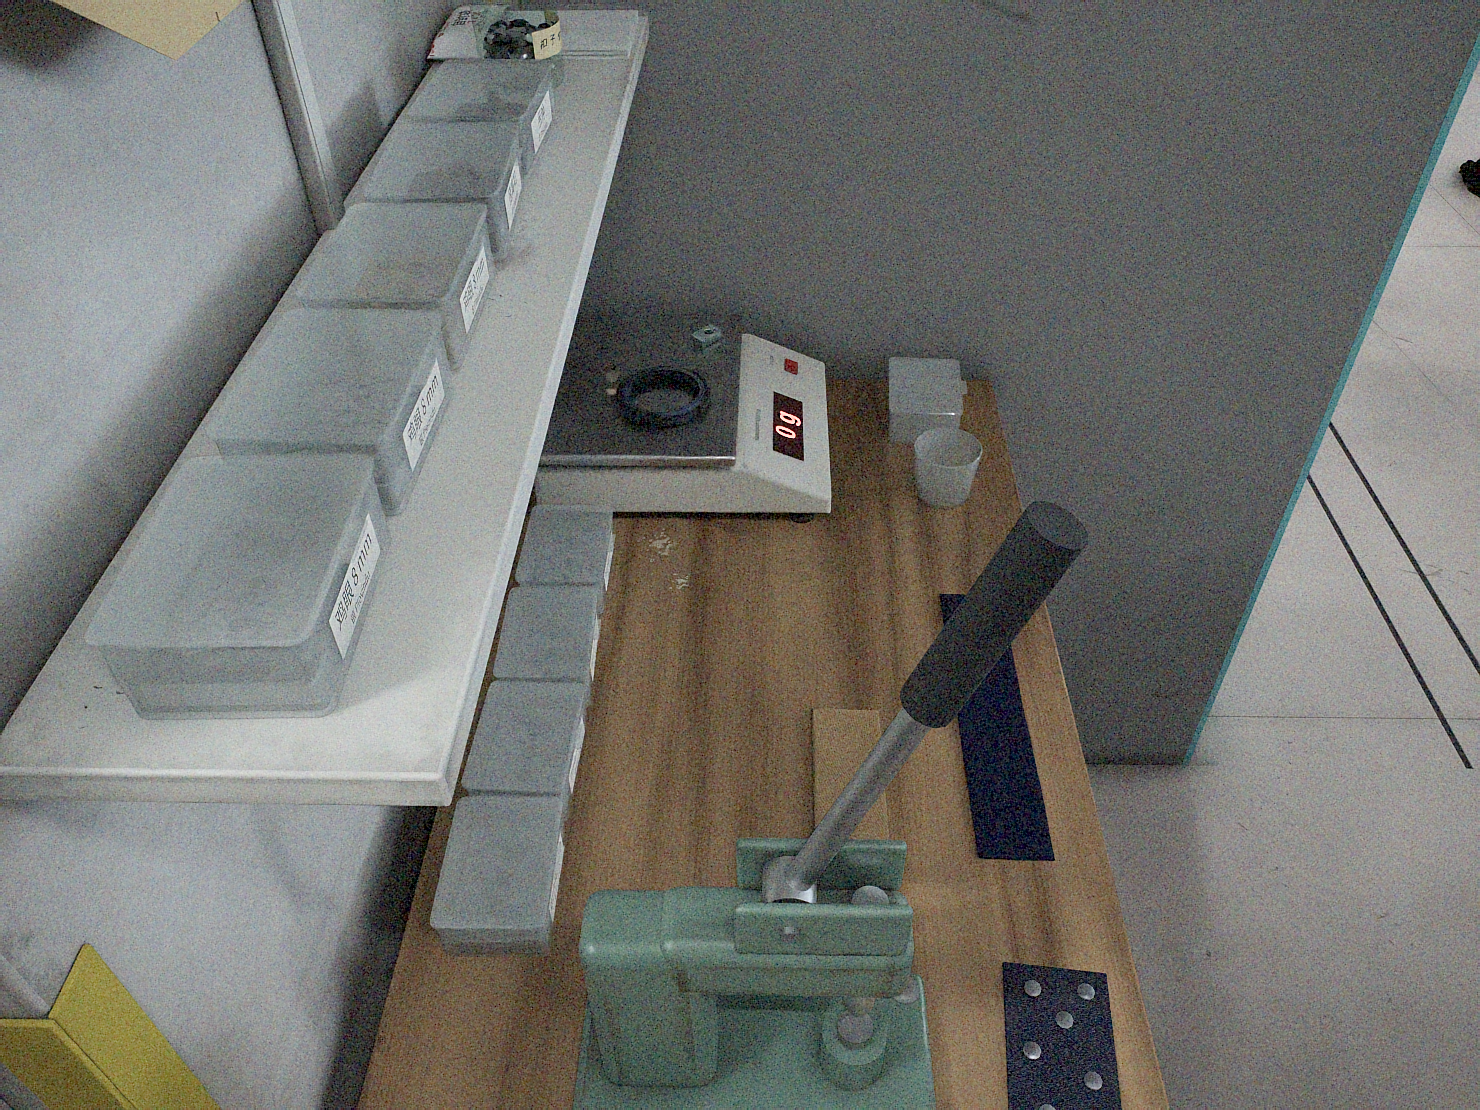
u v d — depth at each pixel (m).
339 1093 0.814
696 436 1.155
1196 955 1.691
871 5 1.135
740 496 1.173
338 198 0.761
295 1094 0.738
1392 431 2.654
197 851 0.609
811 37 1.157
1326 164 1.233
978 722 1.001
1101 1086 0.766
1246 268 1.318
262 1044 0.689
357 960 0.848
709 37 1.159
